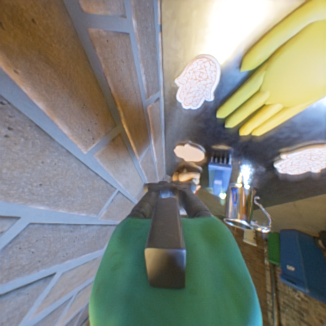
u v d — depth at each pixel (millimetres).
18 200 68
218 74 148
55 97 70
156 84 192
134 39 115
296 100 119
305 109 132
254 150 220
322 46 81
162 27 141
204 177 402
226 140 237
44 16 52
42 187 80
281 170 210
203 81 165
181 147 319
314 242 1444
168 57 168
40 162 74
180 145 320
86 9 67
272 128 171
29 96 59
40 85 61
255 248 2508
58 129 80
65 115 80
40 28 52
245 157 245
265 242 2519
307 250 1394
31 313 100
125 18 96
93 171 128
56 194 92
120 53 105
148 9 114
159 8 129
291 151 180
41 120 69
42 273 100
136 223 65
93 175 128
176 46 151
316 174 187
